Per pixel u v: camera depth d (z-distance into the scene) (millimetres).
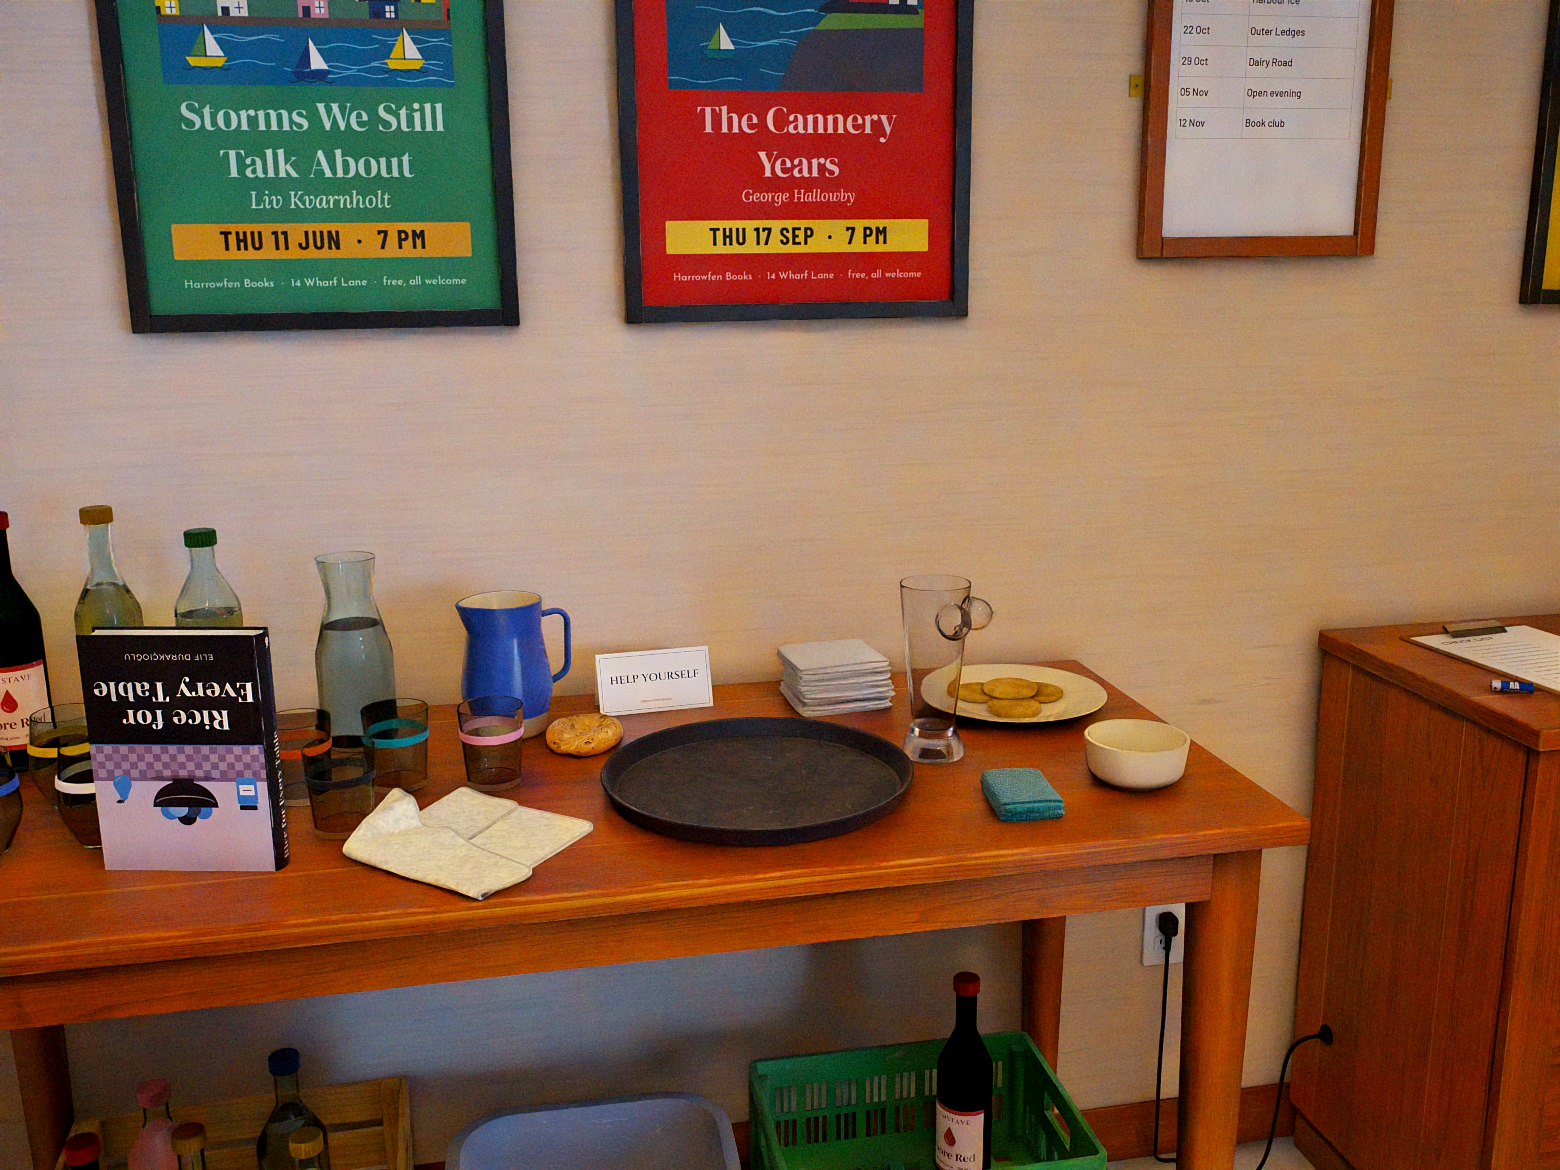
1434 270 2070
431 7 1714
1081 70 1901
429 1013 2010
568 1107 1866
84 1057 1924
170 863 1391
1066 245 1950
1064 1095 1846
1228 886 1522
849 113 1841
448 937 1358
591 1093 2089
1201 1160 1601
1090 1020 2237
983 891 1464
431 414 1829
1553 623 2161
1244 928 1538
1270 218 1990
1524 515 2193
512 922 1329
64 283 1709
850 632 2011
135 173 1688
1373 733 2040
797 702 1859
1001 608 2050
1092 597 2076
